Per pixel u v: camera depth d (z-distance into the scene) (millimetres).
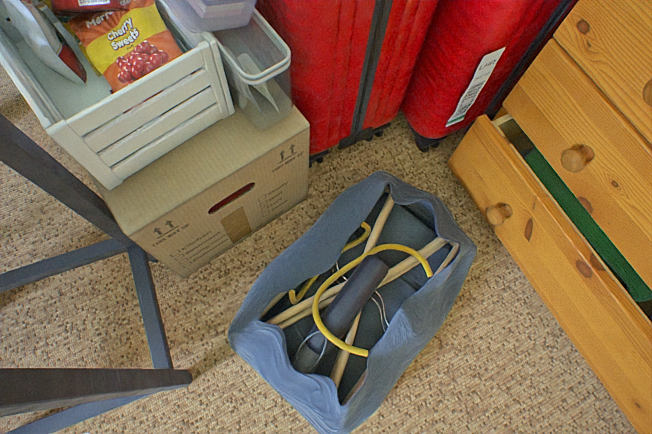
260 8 651
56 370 379
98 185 626
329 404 687
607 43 541
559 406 833
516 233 807
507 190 773
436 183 993
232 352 844
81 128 498
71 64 643
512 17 599
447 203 976
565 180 706
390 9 590
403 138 1032
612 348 710
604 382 770
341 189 978
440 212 820
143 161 622
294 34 573
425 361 853
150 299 743
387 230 866
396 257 846
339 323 722
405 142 1028
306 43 582
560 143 681
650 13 484
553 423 822
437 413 820
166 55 593
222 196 689
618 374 726
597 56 560
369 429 805
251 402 813
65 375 390
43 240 907
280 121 676
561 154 645
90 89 674
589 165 649
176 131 619
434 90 794
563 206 776
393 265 840
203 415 802
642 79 523
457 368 850
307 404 700
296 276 771
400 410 819
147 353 836
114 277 886
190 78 555
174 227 672
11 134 439
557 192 784
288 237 932
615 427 825
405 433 805
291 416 807
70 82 677
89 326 850
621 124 573
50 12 697
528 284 917
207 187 633
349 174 992
